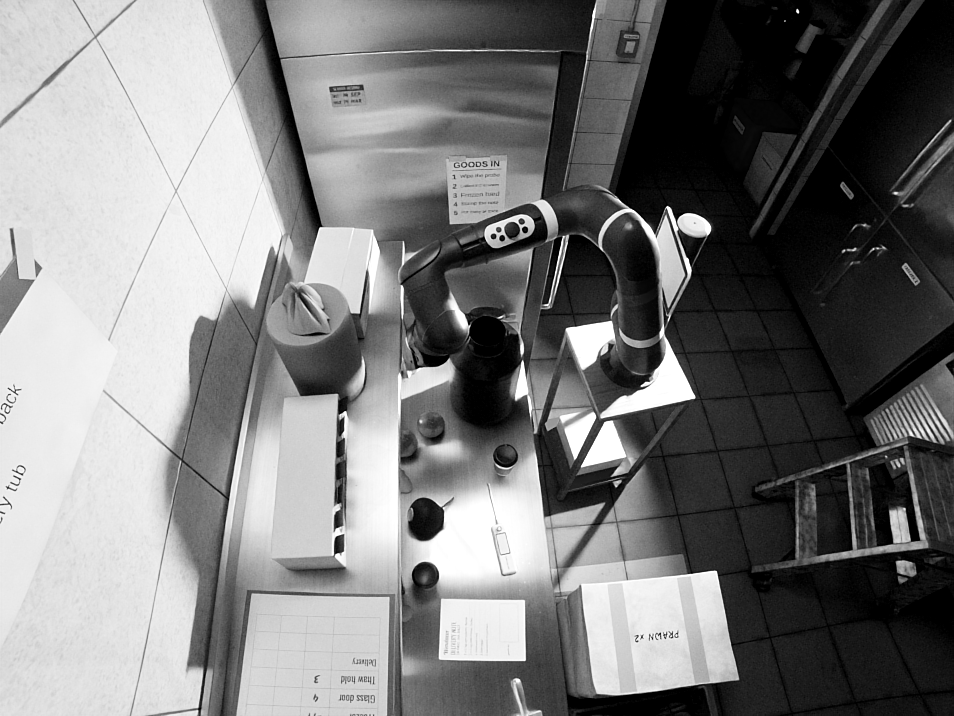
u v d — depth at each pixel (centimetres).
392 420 85.9
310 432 74.8
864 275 222.0
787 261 283.1
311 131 106.9
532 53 95.9
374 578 71.2
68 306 40.3
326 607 67.9
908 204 193.0
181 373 61.6
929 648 185.8
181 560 57.5
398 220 131.9
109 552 44.0
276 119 100.1
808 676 179.9
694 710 157.1
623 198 345.1
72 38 40.5
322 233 100.5
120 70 47.1
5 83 34.1
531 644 115.0
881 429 222.2
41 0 37.5
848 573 203.5
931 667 181.9
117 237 47.8
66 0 40.0
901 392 210.0
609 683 129.6
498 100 104.7
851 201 225.9
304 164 123.4
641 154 379.4
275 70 97.9
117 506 46.1
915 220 190.6
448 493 136.3
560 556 208.6
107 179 45.8
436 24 89.4
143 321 52.9
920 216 188.0
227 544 68.8
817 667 181.8
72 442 40.1
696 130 408.4
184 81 60.6
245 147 83.6
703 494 225.3
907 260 196.3
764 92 387.0
